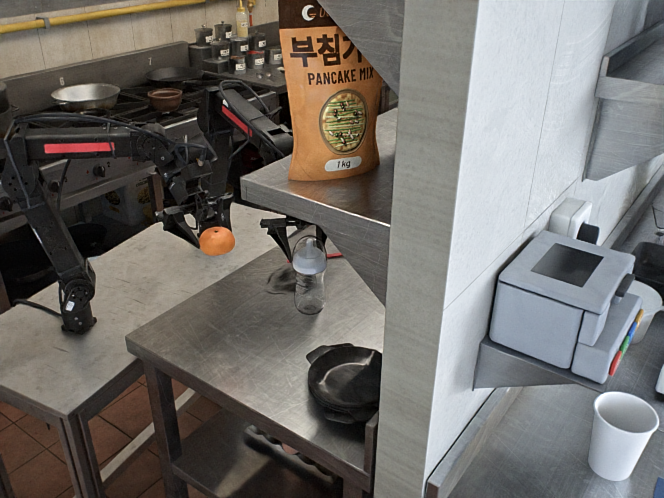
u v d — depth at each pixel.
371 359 1.167
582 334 0.812
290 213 0.877
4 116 2.344
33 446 2.127
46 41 2.816
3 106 2.334
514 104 0.733
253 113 1.407
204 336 1.271
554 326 0.832
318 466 1.372
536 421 1.074
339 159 0.888
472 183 0.699
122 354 1.308
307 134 0.861
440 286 0.734
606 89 1.004
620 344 0.845
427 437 0.847
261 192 0.895
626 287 0.829
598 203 1.319
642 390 1.144
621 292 0.819
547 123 0.860
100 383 1.230
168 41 3.354
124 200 3.045
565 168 1.011
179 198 1.243
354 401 1.081
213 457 1.424
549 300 0.821
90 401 1.203
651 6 1.171
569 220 1.009
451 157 0.658
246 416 1.116
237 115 1.408
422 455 0.867
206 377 1.164
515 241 0.903
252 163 3.503
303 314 1.341
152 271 1.595
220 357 1.214
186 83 2.931
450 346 0.806
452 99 0.632
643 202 1.714
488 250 0.815
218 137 1.529
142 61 3.110
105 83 2.979
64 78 2.804
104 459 2.081
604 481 0.965
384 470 0.929
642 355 1.231
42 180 1.240
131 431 2.190
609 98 1.007
